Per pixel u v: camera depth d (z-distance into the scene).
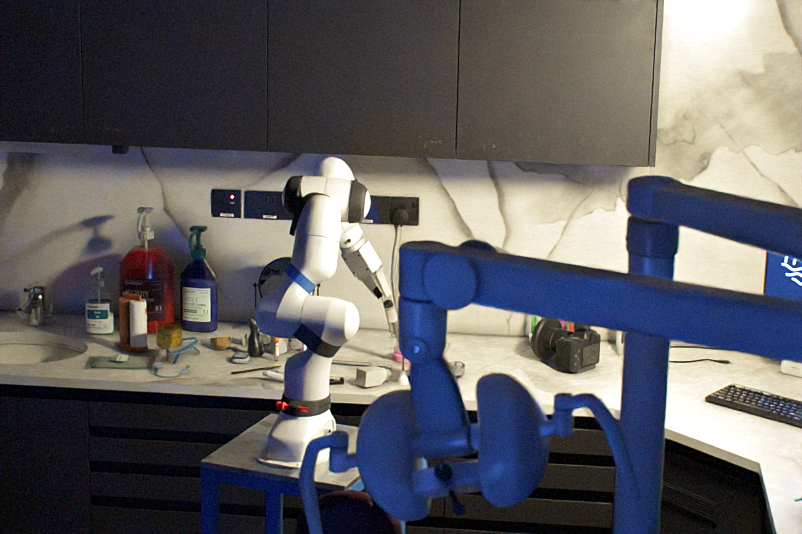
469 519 4.828
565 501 4.748
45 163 5.307
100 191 5.308
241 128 4.848
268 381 4.813
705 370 4.978
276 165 5.224
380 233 5.237
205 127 4.860
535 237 5.184
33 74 4.881
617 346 5.107
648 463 2.402
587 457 4.743
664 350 2.370
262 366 4.942
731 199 2.207
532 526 4.811
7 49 4.872
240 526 4.879
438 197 5.189
